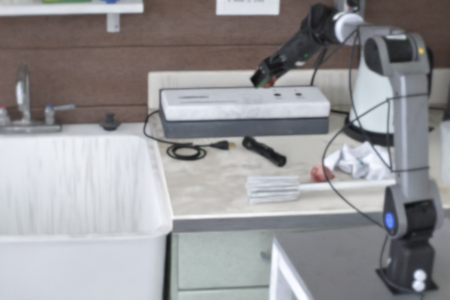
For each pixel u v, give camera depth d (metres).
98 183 2.403
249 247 1.999
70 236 1.907
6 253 1.904
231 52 2.428
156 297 2.009
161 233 1.935
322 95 2.333
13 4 2.192
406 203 1.699
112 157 2.386
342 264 1.805
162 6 2.357
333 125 2.379
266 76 2.009
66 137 2.354
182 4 2.363
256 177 1.977
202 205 1.960
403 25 2.468
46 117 2.364
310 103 2.285
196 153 2.170
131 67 2.405
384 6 2.441
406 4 2.447
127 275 1.966
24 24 2.322
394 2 2.441
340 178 2.104
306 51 1.968
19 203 2.390
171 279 2.025
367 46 1.710
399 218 1.674
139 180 2.406
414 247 1.691
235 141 2.266
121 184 2.413
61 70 2.381
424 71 1.698
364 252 1.849
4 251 1.902
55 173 2.378
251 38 2.422
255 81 2.073
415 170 1.681
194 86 2.427
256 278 2.030
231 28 2.405
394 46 1.688
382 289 1.728
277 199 1.988
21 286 1.941
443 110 2.504
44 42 2.347
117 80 2.412
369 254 1.843
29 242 1.901
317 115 2.297
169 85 2.416
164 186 2.052
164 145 2.225
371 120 2.264
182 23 2.381
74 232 2.438
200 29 2.394
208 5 2.374
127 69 2.405
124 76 2.411
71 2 2.213
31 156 2.354
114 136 2.371
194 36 2.398
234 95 2.309
